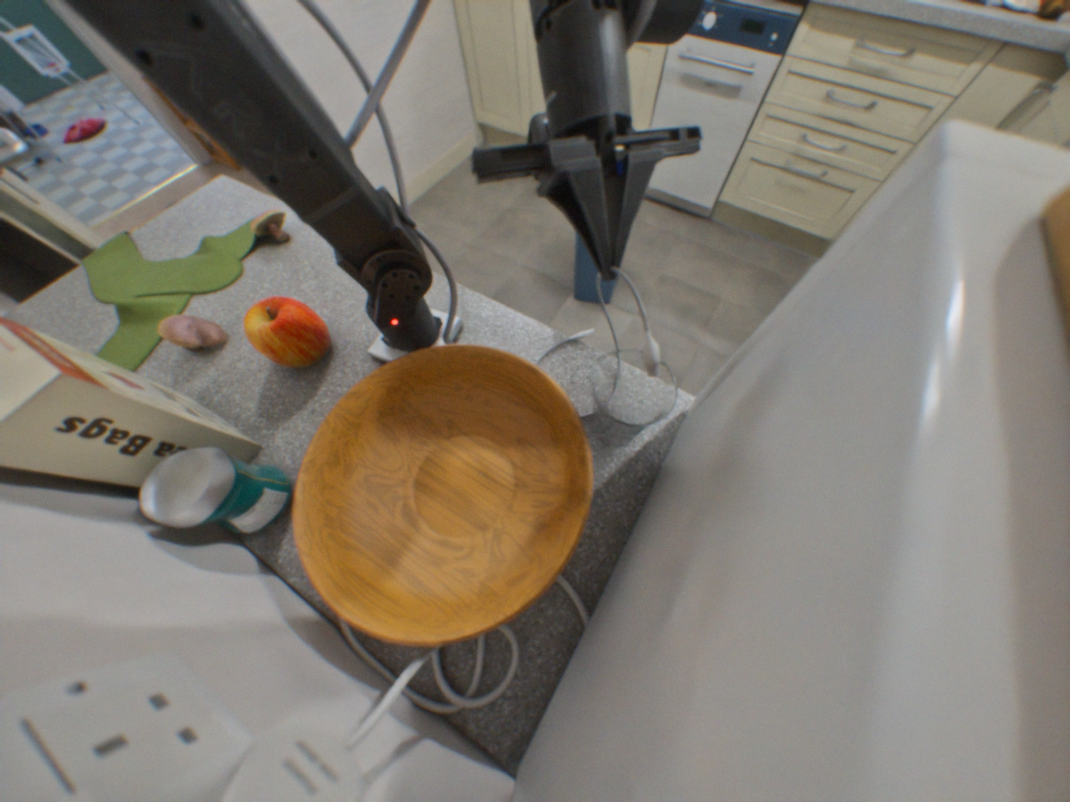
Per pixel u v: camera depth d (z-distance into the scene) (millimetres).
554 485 294
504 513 303
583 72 183
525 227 1817
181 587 213
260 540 302
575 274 1441
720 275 1659
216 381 375
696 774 71
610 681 149
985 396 64
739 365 226
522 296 1604
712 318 1544
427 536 292
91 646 147
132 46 132
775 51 1151
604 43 179
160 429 254
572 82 186
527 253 1730
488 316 411
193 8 131
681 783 74
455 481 315
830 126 1247
